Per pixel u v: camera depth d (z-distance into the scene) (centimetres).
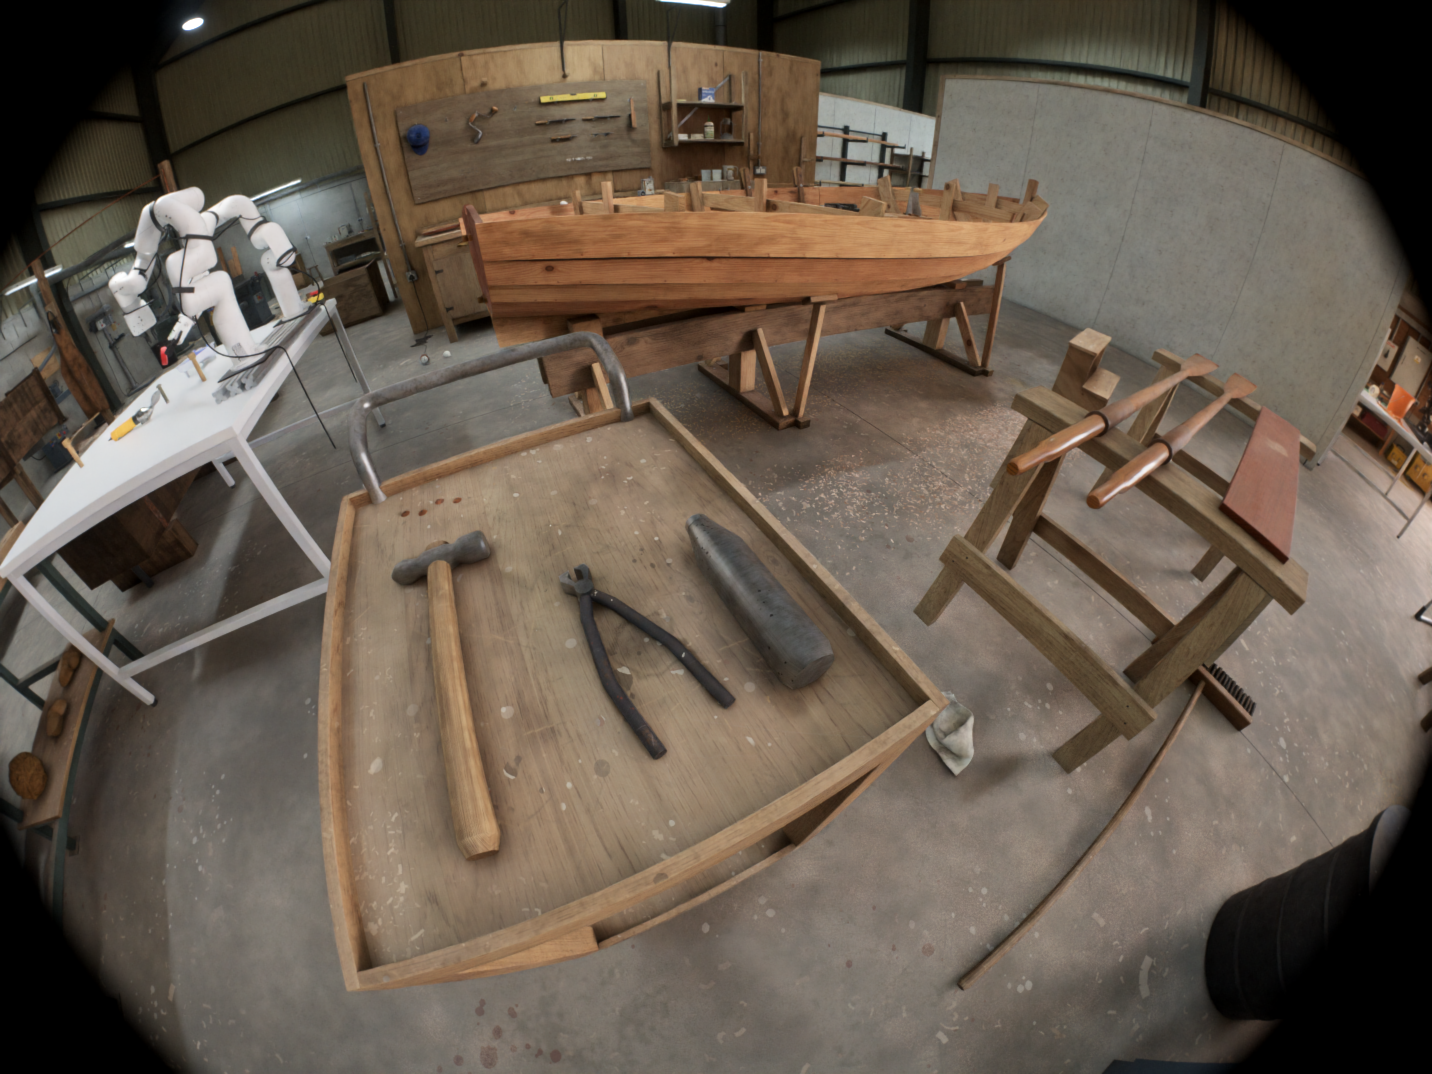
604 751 32.6
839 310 221.7
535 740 33.1
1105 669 85.7
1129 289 305.1
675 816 29.1
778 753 32.2
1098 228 303.6
